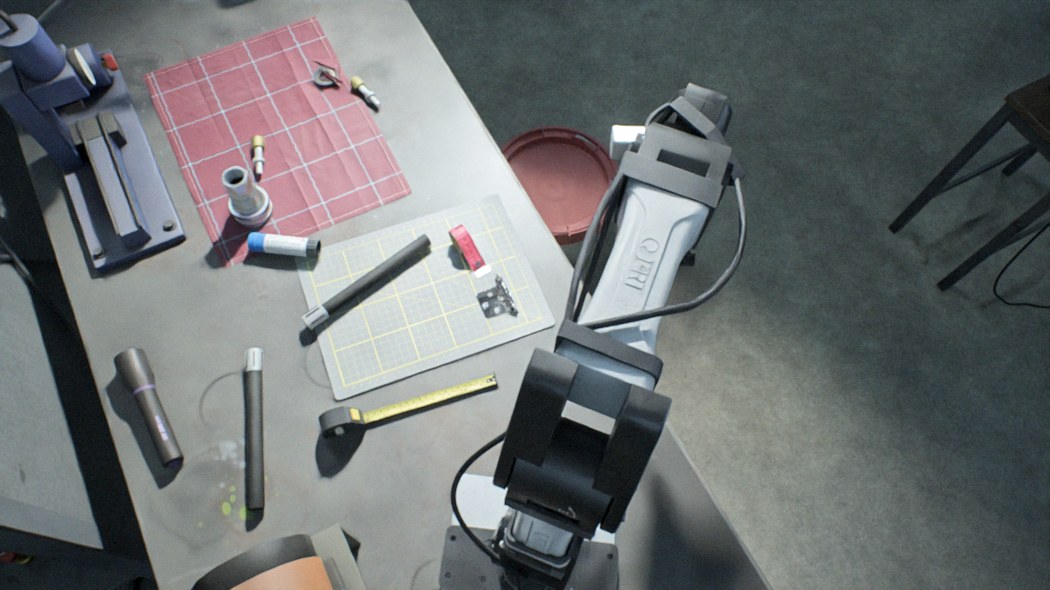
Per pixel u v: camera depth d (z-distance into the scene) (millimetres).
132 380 903
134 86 1133
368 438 915
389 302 990
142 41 1170
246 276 1003
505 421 929
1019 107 1573
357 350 960
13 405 869
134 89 1130
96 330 964
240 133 1101
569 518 535
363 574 849
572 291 480
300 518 873
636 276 499
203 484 886
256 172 1073
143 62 1153
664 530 879
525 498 509
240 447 906
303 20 1198
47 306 1106
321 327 972
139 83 1136
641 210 533
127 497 1070
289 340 966
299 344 964
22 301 1028
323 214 1047
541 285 1011
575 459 487
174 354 954
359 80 1130
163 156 1081
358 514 876
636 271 502
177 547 855
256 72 1150
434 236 1035
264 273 1006
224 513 872
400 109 1130
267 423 919
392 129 1114
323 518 873
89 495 954
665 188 540
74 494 915
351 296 974
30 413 901
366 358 956
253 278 1003
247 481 889
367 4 1219
